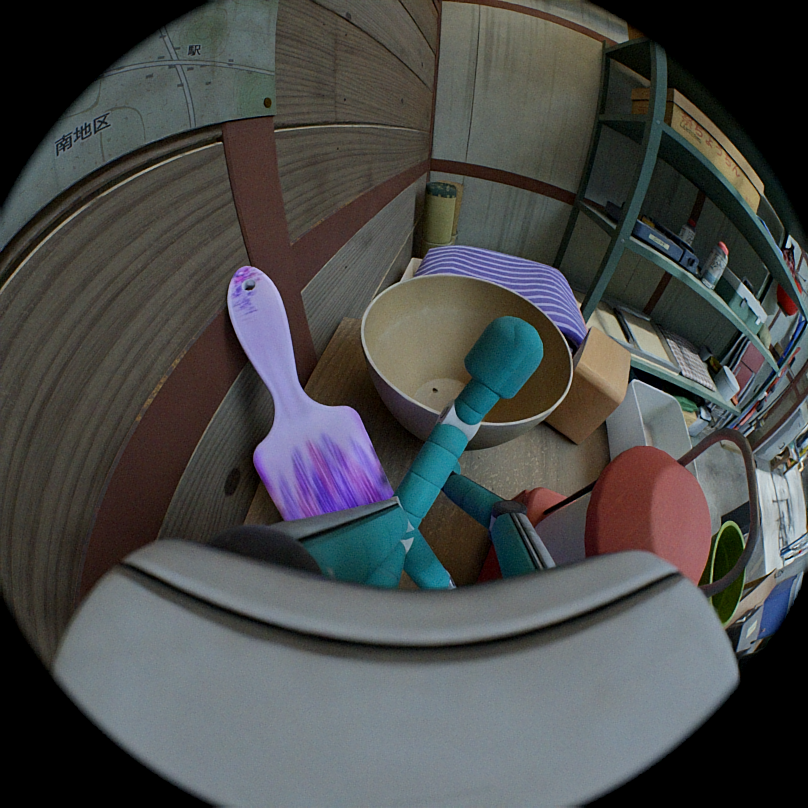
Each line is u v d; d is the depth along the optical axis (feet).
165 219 0.300
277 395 0.561
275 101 0.349
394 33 0.514
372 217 1.376
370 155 1.060
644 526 0.236
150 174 0.212
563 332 1.447
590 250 3.034
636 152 1.508
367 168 1.090
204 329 0.503
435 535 0.767
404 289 0.851
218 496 0.655
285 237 0.691
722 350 2.857
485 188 2.857
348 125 0.750
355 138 0.845
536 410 0.755
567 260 3.313
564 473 0.882
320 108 0.534
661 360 2.570
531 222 3.053
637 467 0.305
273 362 0.555
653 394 0.869
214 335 0.540
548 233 3.094
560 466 0.898
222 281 0.522
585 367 0.742
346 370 1.124
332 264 1.100
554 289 1.664
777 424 2.232
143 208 0.240
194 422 0.525
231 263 0.531
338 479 0.610
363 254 1.448
